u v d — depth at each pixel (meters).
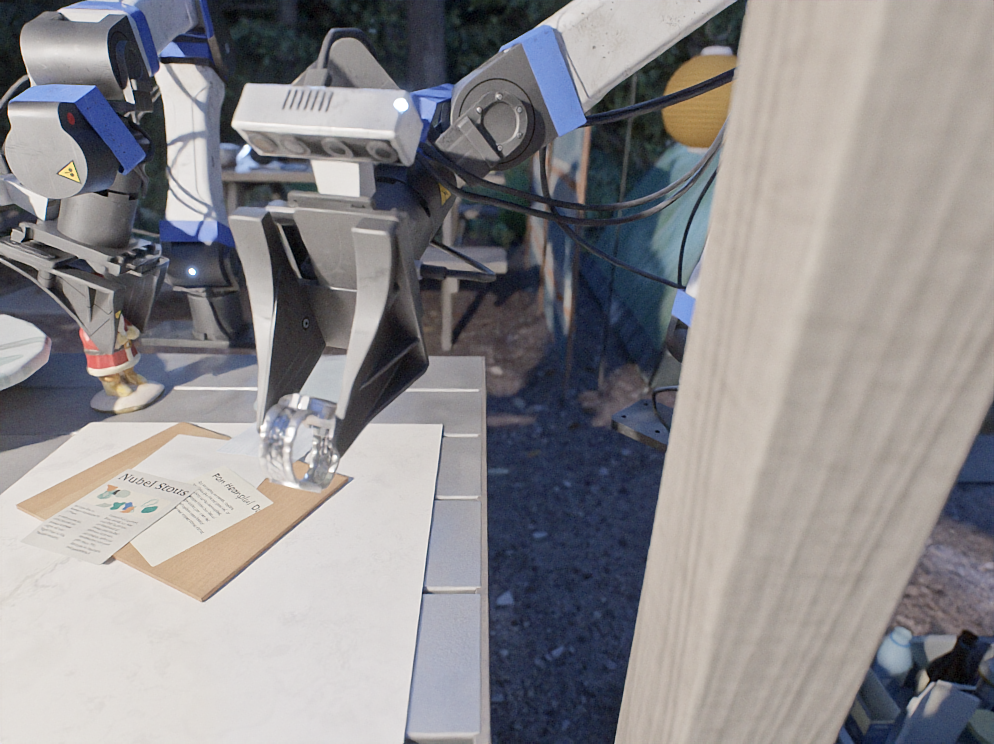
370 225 0.271
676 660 0.235
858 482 0.176
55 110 0.420
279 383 0.314
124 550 0.400
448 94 0.366
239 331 0.758
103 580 0.380
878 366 0.158
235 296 0.746
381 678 0.320
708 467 0.204
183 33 0.646
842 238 0.142
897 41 0.123
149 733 0.289
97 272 0.564
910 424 0.167
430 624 0.356
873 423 0.166
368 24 6.221
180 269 0.683
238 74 5.600
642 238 3.007
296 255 0.331
